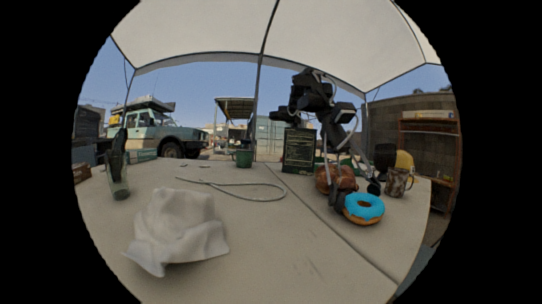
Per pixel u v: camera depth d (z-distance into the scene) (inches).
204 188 10.76
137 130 88.67
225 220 6.47
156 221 3.28
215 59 61.15
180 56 52.27
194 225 4.71
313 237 5.21
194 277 2.12
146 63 42.97
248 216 7.25
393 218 4.63
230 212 7.46
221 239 4.60
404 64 28.90
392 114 64.78
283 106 31.87
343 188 9.11
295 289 2.19
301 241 4.99
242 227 6.04
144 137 93.61
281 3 25.79
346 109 8.03
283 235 5.54
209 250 3.68
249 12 31.80
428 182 7.18
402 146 54.79
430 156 26.41
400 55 24.49
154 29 18.77
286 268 3.31
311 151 18.15
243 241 4.90
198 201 5.26
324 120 11.29
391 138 68.75
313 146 18.00
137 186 7.01
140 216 3.12
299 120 32.08
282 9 29.76
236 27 41.53
